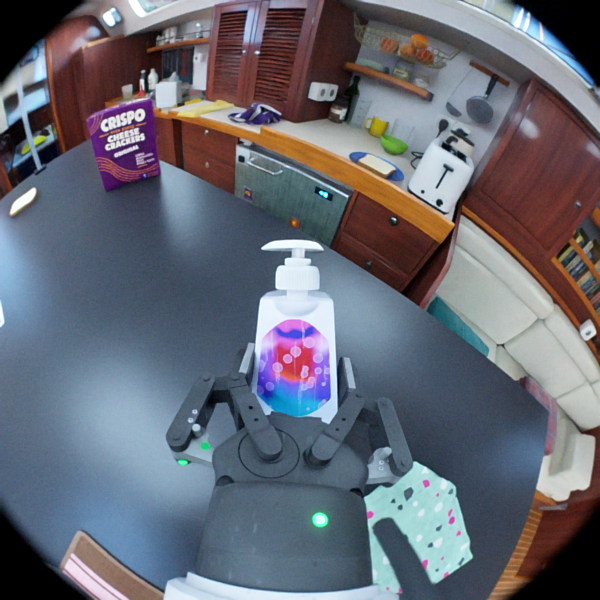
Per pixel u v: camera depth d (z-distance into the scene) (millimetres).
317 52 614
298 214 893
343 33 594
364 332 376
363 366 344
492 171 631
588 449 480
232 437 115
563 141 351
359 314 393
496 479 251
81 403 227
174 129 981
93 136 333
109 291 329
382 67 704
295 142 685
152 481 204
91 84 935
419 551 184
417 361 363
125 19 618
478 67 502
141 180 506
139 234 405
